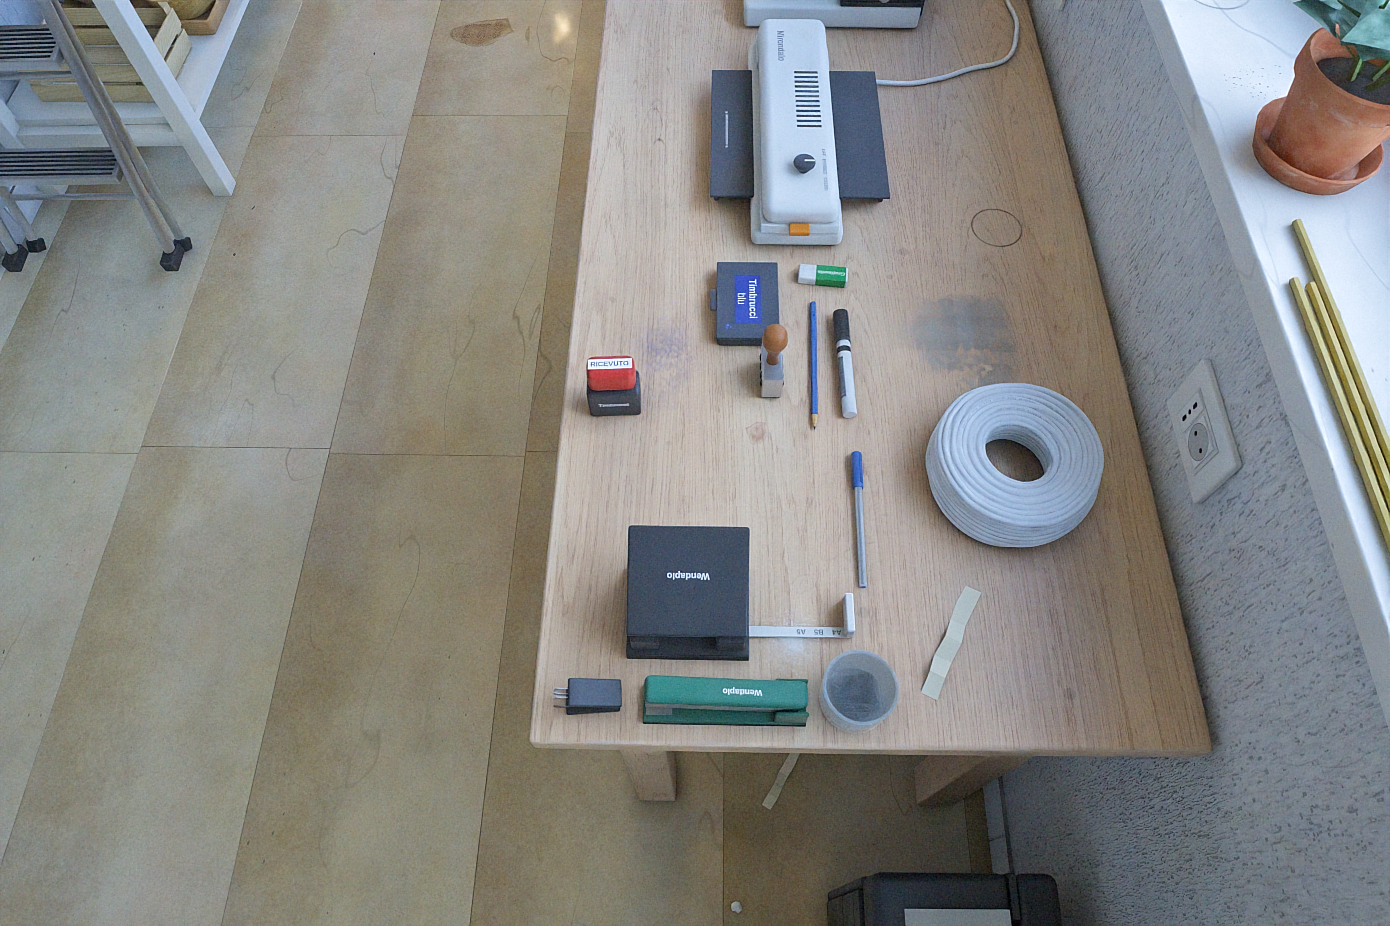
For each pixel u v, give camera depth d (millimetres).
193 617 1661
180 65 2069
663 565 830
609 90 1241
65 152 1863
